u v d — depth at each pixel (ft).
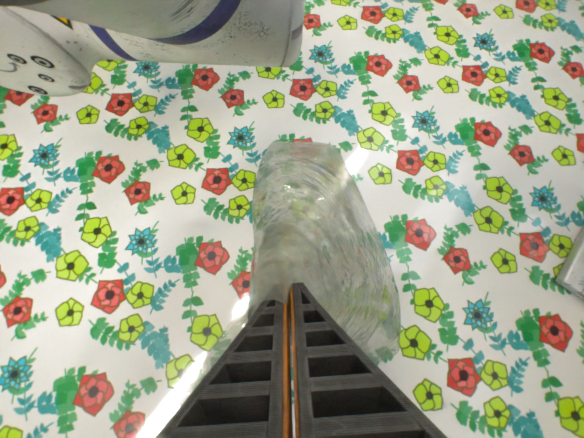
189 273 1.028
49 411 0.901
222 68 1.279
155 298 1.002
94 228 1.066
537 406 0.934
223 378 0.204
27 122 1.183
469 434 0.908
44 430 0.887
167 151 1.160
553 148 1.202
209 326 0.980
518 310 1.017
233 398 0.179
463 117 1.235
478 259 1.065
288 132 1.196
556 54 1.342
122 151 1.156
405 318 1.001
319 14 1.378
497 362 0.968
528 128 1.226
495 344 0.984
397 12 1.393
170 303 0.998
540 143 1.207
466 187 1.144
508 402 0.936
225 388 0.184
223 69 1.277
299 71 1.283
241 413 0.188
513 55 1.334
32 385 0.920
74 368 0.936
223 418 0.191
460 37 1.358
